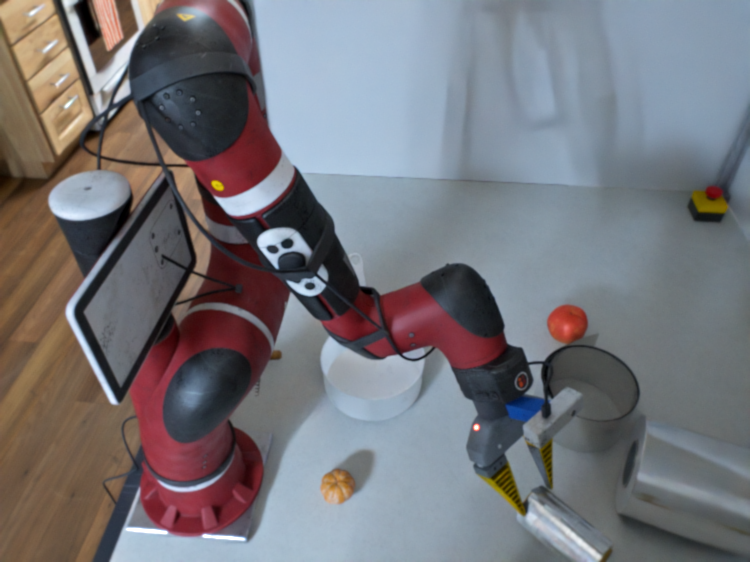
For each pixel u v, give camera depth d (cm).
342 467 109.6
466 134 164.9
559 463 109.9
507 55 149.2
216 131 56.2
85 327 61.4
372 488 106.6
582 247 153.3
